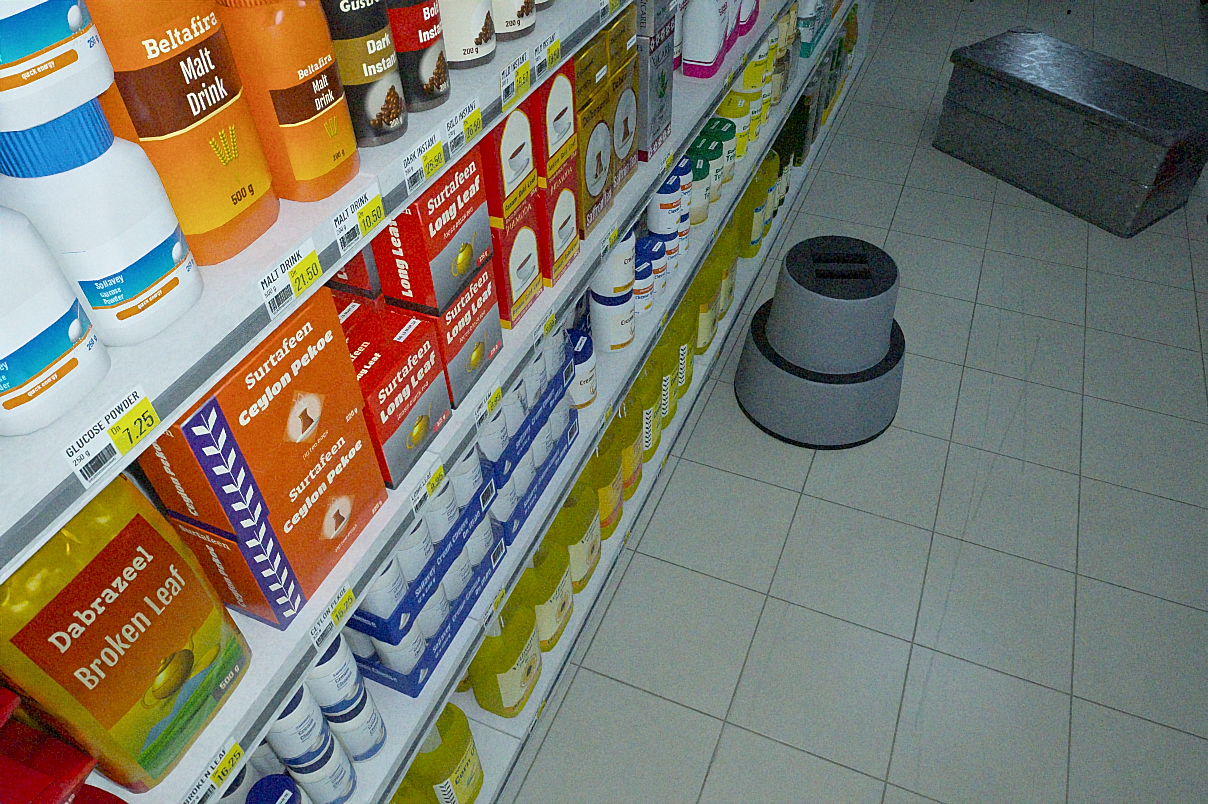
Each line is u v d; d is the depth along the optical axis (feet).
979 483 6.556
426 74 2.475
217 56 1.810
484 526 3.805
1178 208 9.255
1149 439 6.847
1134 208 8.663
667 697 5.363
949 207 9.378
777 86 7.300
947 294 8.260
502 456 3.742
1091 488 6.497
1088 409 7.104
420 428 2.976
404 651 3.421
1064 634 5.616
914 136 10.561
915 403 7.196
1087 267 8.535
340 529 2.681
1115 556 6.048
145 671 2.045
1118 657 5.488
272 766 3.173
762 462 6.756
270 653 2.499
